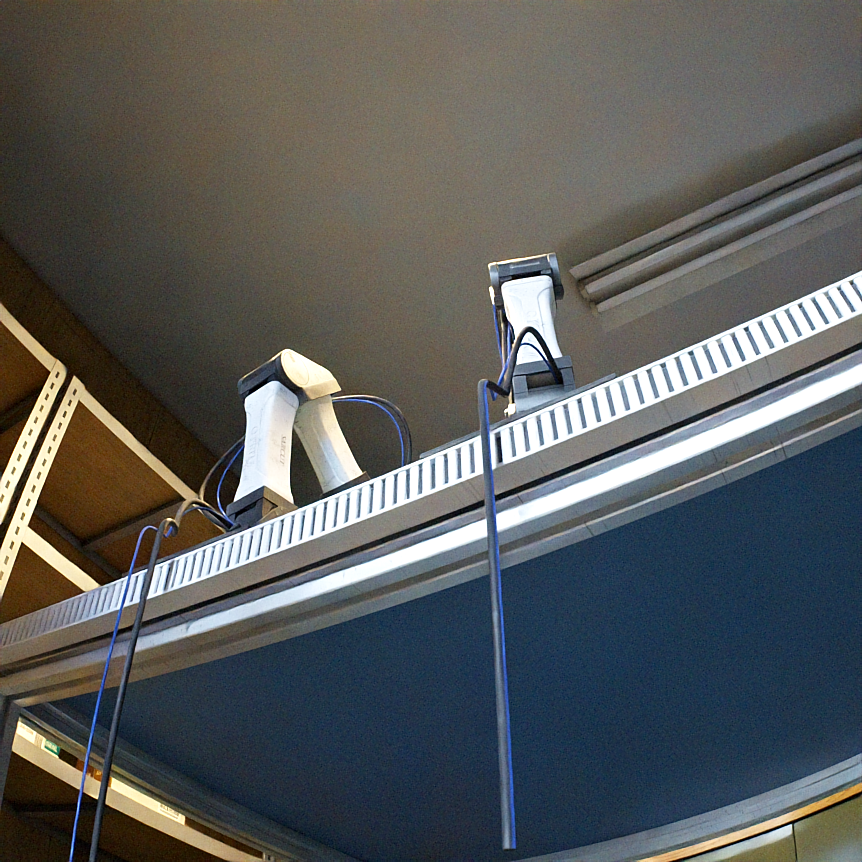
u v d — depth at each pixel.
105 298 2.528
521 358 0.942
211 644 0.817
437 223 2.366
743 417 0.620
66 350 2.472
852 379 0.580
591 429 0.644
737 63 2.002
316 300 2.542
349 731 1.033
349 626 0.862
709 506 0.738
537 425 0.686
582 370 2.719
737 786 1.238
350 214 2.347
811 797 1.214
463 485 0.686
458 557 0.703
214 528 2.154
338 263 2.455
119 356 2.683
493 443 0.695
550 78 2.067
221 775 1.158
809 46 1.940
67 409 1.763
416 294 2.528
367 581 0.726
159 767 1.126
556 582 0.811
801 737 1.117
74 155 2.192
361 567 0.736
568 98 2.104
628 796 1.222
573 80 2.069
